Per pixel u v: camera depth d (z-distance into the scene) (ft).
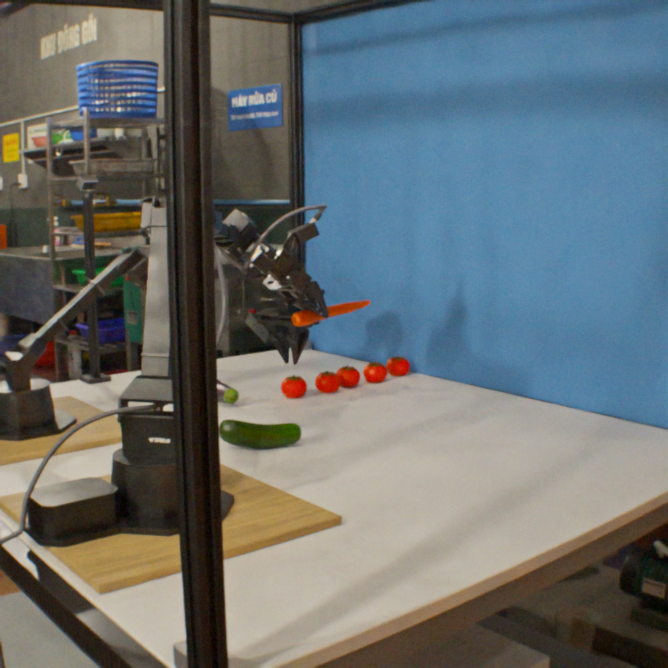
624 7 5.190
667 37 4.987
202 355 2.492
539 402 6.203
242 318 12.026
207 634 2.620
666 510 4.393
